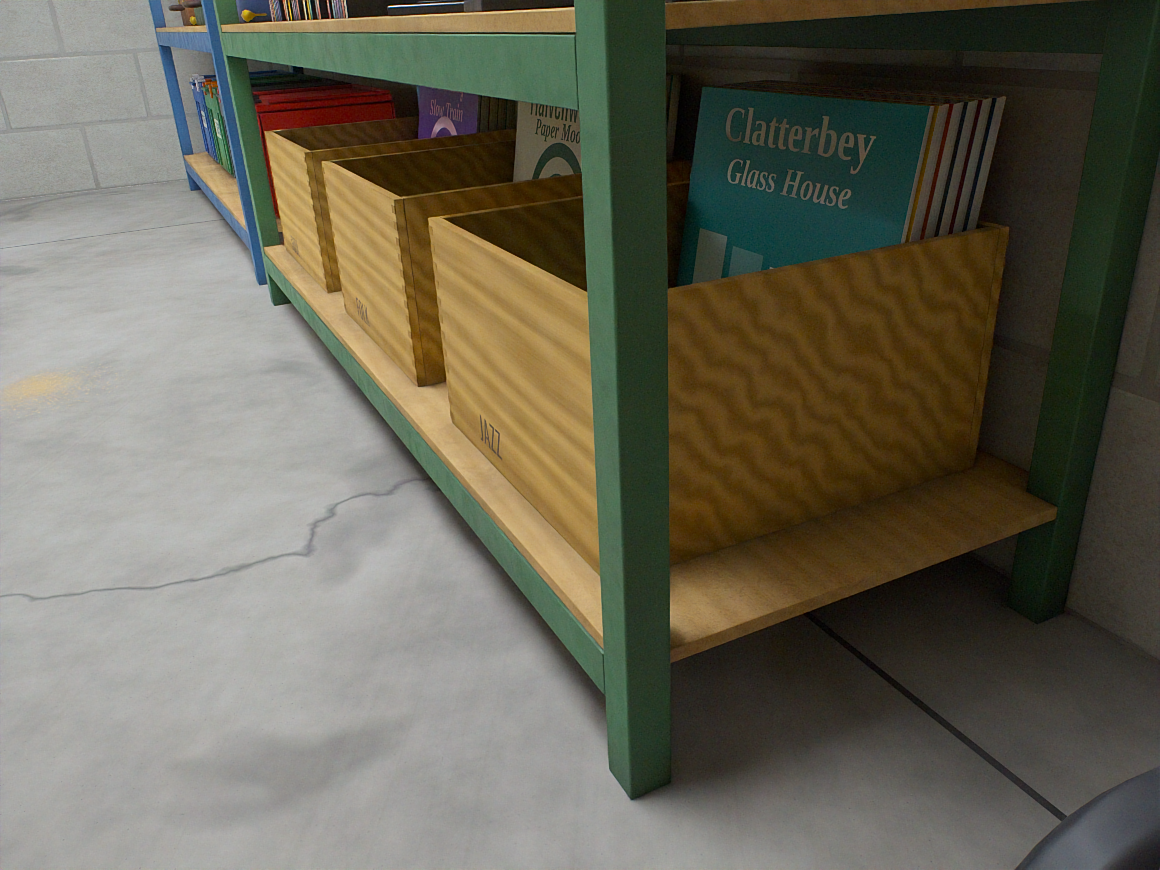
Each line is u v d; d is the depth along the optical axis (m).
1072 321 0.727
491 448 0.892
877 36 0.865
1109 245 0.685
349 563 0.978
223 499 1.124
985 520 0.765
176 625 0.892
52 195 3.292
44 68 3.153
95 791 0.703
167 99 3.347
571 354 0.669
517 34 0.548
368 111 2.062
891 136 0.743
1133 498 0.755
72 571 0.991
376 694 0.787
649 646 0.620
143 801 0.691
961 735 0.711
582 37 0.476
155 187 3.342
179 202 3.033
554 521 0.781
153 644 0.867
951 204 0.750
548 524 0.794
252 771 0.714
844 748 0.705
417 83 0.733
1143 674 0.763
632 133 0.480
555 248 0.970
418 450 1.018
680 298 0.639
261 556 1.000
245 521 1.072
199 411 1.384
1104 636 0.809
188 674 0.824
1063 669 0.773
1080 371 0.730
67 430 1.343
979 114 0.726
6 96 3.134
